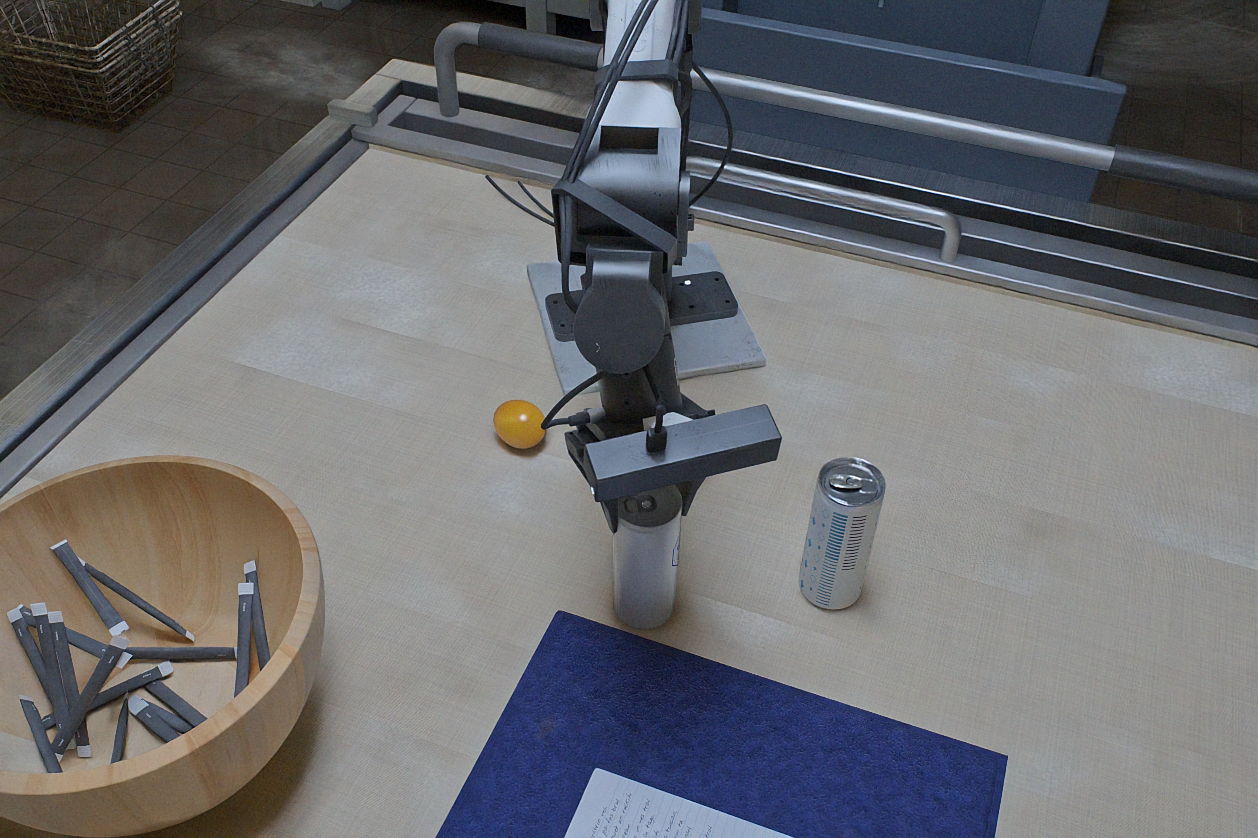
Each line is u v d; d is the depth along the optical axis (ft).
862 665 3.089
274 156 10.350
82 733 2.805
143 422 3.722
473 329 4.074
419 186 4.722
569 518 3.449
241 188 9.975
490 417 3.756
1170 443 3.704
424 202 4.640
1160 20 12.508
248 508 2.916
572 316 4.019
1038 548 3.386
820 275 4.321
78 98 10.298
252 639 3.042
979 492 3.543
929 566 3.333
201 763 2.372
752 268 4.348
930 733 2.931
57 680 2.800
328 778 2.838
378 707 2.982
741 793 2.808
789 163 4.801
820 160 4.800
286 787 2.820
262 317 4.109
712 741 2.908
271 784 2.825
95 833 2.455
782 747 2.898
